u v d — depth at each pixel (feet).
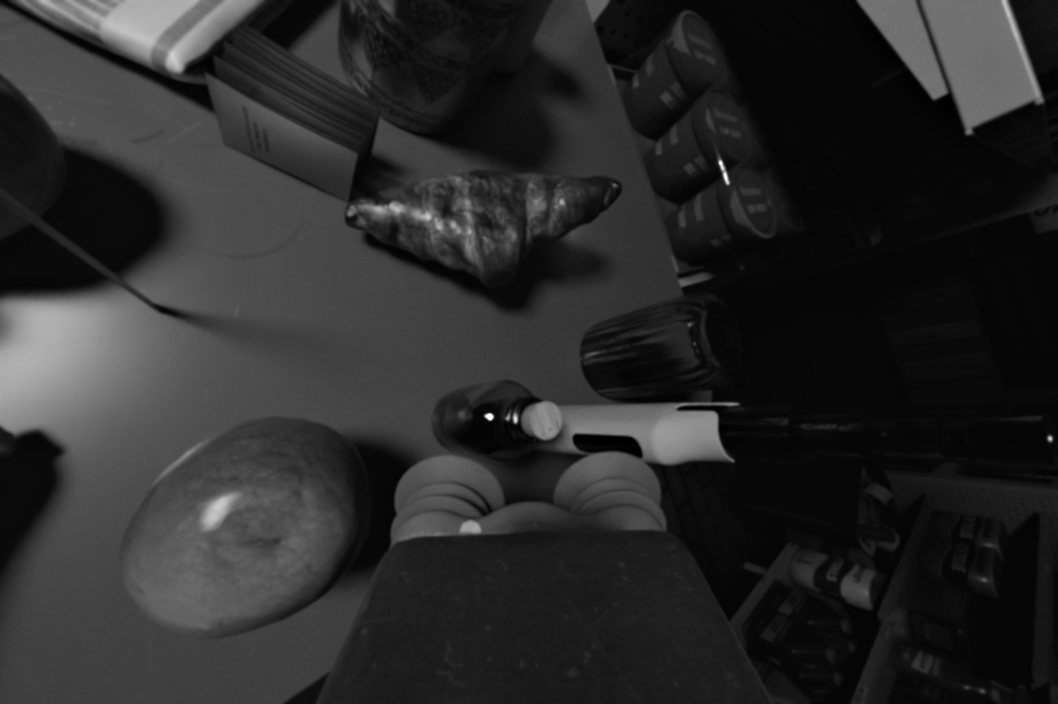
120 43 0.535
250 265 0.614
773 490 5.176
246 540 0.345
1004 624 4.818
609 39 1.587
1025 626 4.725
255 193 0.637
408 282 0.750
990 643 4.659
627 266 1.116
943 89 0.827
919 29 0.833
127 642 0.469
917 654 3.795
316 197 0.688
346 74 0.749
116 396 0.505
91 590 0.462
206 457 0.365
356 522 0.420
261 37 0.554
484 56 0.680
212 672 0.504
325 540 0.384
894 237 5.269
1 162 0.386
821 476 4.842
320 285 0.664
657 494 0.357
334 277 0.678
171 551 0.324
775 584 4.989
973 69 0.784
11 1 0.506
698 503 5.270
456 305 0.796
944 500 5.874
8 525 0.438
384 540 0.641
